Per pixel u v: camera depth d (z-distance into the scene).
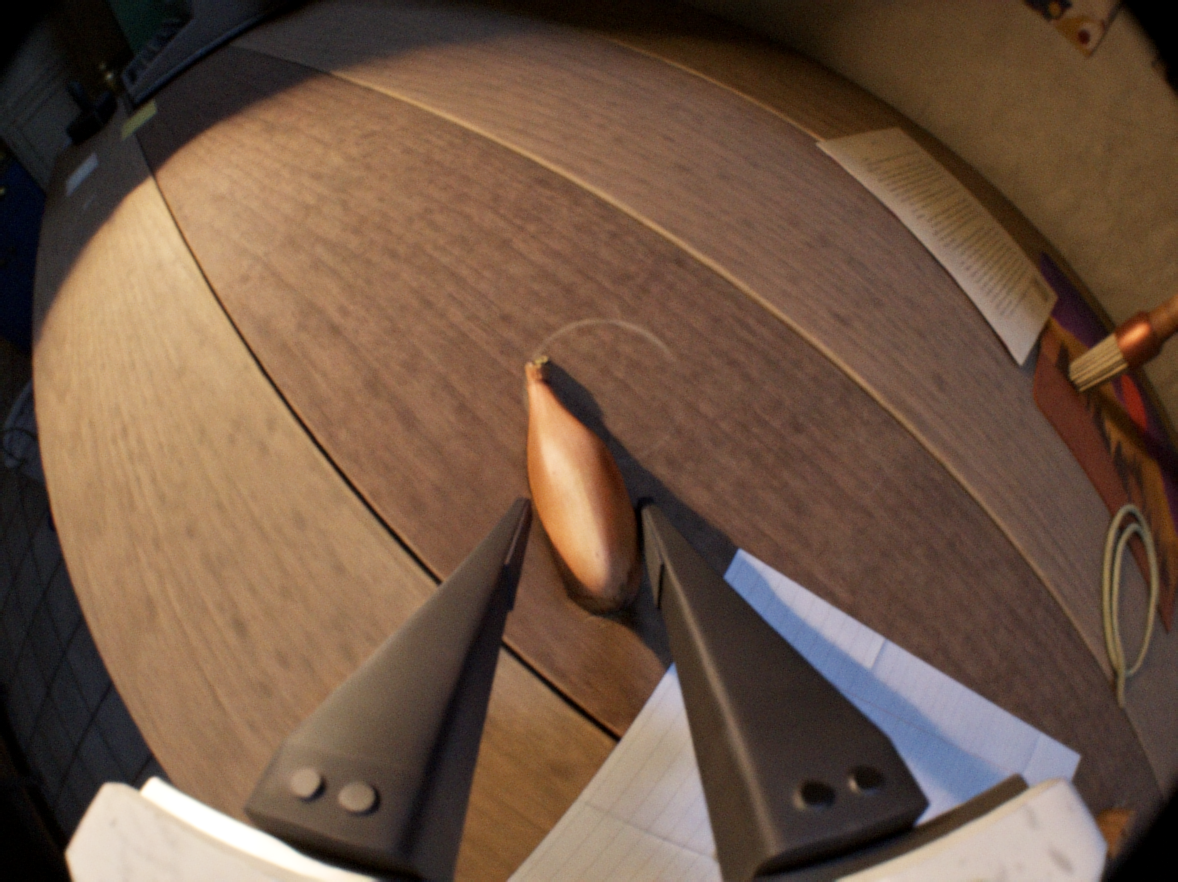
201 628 0.129
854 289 0.199
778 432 0.169
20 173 0.596
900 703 0.132
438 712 0.052
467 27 0.293
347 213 0.201
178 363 0.168
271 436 0.159
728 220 0.208
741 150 0.232
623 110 0.240
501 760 0.125
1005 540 0.157
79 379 0.162
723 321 0.186
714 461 0.164
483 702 0.069
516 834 0.115
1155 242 0.148
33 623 0.745
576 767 0.125
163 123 0.266
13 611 0.728
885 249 0.212
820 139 0.250
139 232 0.204
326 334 0.176
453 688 0.057
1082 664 0.131
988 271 0.214
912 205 0.228
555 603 0.145
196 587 0.135
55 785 0.497
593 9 0.316
